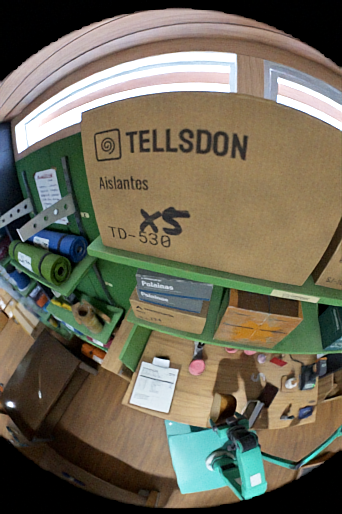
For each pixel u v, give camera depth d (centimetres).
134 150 17.3
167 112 13.4
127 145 17.0
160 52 19.6
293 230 17.8
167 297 41.7
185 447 54.4
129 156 18.0
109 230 27.1
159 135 15.5
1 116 23.7
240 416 41.4
